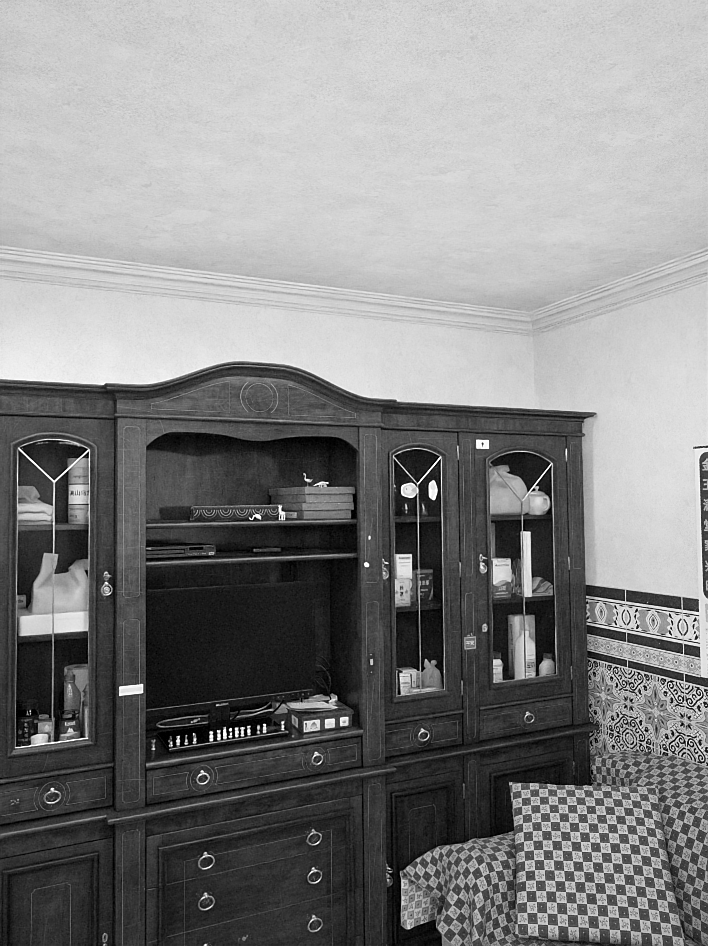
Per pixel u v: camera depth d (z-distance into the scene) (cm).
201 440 293.5
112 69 154.3
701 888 236.4
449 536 294.4
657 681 296.4
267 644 271.6
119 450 237.2
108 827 235.3
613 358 320.3
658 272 289.8
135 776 234.8
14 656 226.1
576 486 322.7
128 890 232.4
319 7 135.8
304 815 258.6
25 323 269.2
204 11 136.6
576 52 150.3
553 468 318.4
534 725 307.9
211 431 250.9
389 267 285.5
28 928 224.9
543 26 141.9
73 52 148.4
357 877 266.1
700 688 278.4
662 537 296.0
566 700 315.6
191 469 291.2
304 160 196.1
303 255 270.7
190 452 291.4
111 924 234.4
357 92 164.0
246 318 305.1
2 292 266.4
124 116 173.0
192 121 175.6
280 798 255.2
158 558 256.6
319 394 267.9
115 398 238.0
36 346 270.4
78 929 230.8
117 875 231.2
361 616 271.1
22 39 144.1
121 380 282.7
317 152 191.7
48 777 228.6
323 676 311.0
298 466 310.5
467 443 299.6
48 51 148.0
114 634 238.3
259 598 271.1
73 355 275.7
